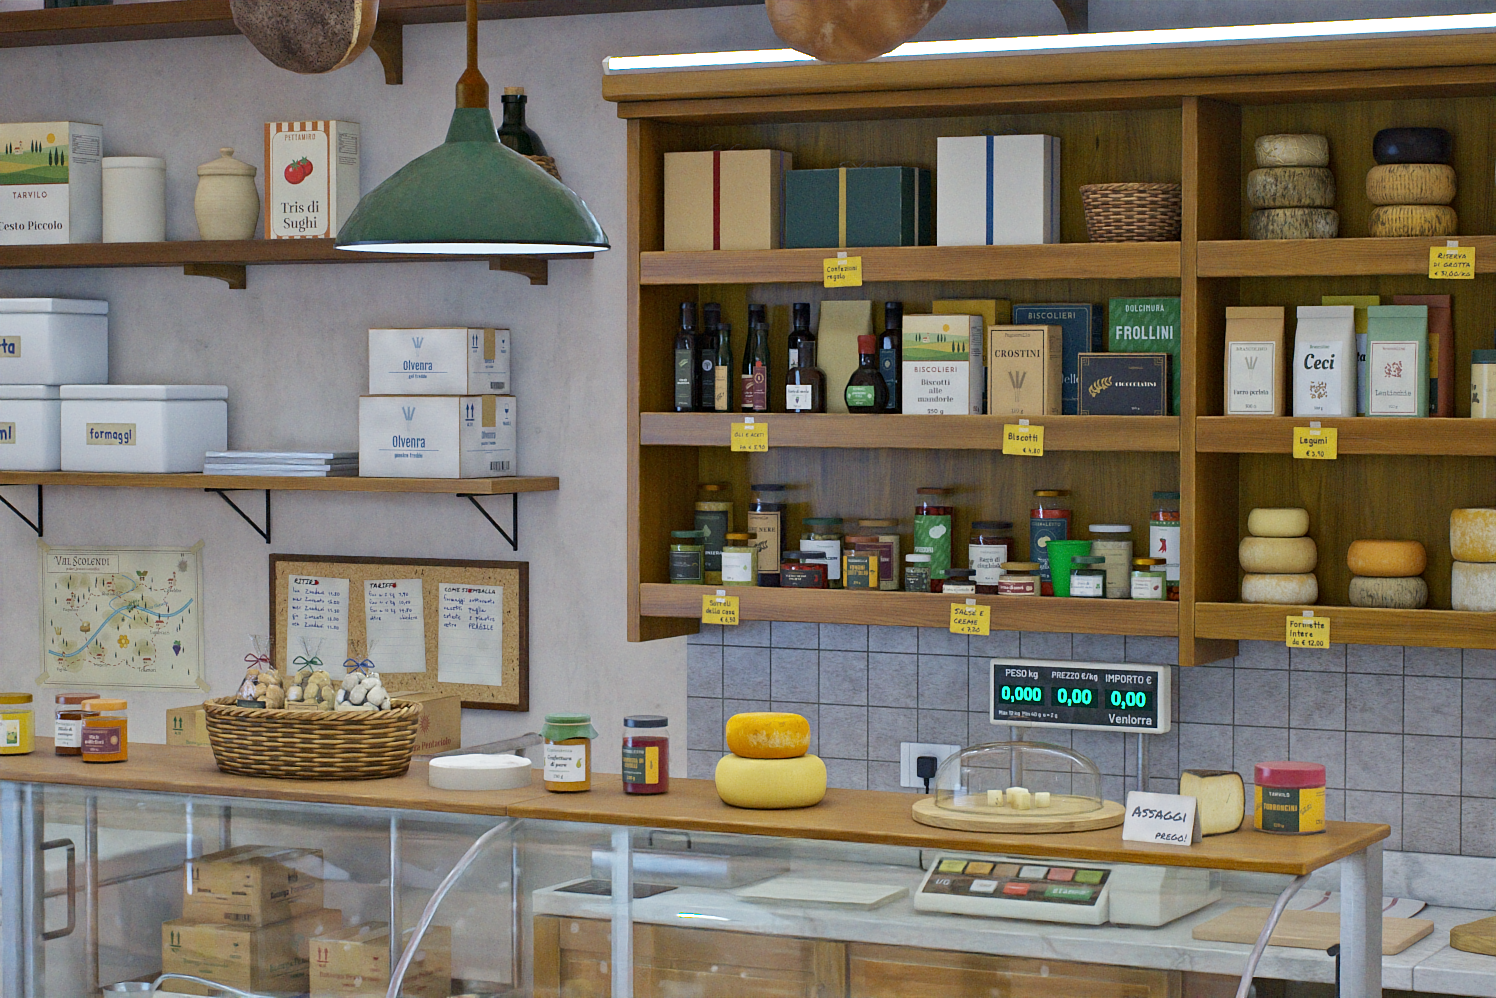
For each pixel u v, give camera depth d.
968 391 5.787
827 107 5.820
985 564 5.884
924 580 5.852
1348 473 5.667
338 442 6.650
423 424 6.275
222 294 6.772
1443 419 5.347
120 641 6.920
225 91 6.752
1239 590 5.765
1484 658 5.572
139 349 6.875
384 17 6.405
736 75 5.868
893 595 5.814
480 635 6.489
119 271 6.892
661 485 6.122
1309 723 5.718
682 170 6.064
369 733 4.142
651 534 6.090
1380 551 5.473
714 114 5.931
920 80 5.703
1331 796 5.704
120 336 6.897
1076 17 5.823
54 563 6.994
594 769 6.398
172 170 6.820
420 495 6.563
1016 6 5.937
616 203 6.334
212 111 6.768
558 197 3.921
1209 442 5.533
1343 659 5.686
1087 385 5.687
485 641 6.484
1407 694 5.636
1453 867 5.594
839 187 5.908
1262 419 5.489
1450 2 5.570
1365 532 5.657
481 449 6.301
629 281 6.041
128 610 6.907
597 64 6.343
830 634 6.142
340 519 6.654
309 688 4.223
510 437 6.390
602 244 3.952
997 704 5.782
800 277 5.878
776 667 6.197
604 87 5.995
